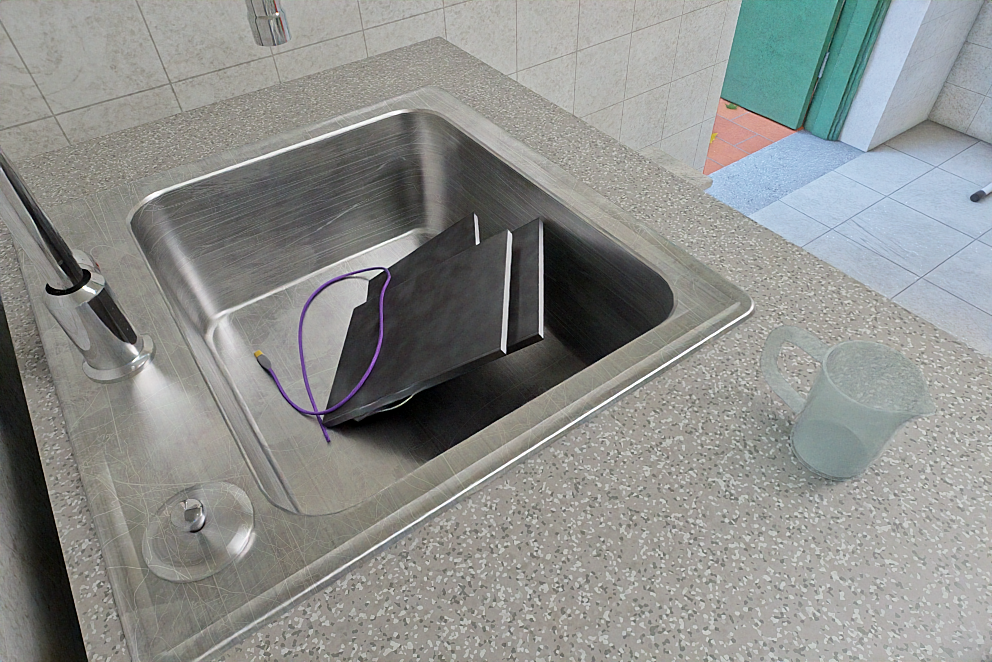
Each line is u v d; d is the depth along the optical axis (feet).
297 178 2.526
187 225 2.375
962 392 1.552
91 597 1.268
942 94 8.080
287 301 2.679
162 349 1.721
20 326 1.812
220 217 2.431
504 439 1.487
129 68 2.827
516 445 1.468
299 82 2.850
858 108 7.690
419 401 2.290
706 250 1.954
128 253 2.017
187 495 1.384
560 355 2.423
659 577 1.260
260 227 2.545
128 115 2.931
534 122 2.537
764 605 1.217
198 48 2.938
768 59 8.067
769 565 1.270
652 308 1.971
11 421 2.001
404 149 2.729
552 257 2.326
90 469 1.459
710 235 2.004
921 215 6.933
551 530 1.335
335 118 2.582
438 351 2.043
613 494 1.389
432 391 2.320
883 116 7.549
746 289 1.828
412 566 1.290
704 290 1.818
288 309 2.645
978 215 6.901
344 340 2.512
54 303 1.479
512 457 1.446
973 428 1.479
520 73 4.087
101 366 1.623
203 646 1.184
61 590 1.710
